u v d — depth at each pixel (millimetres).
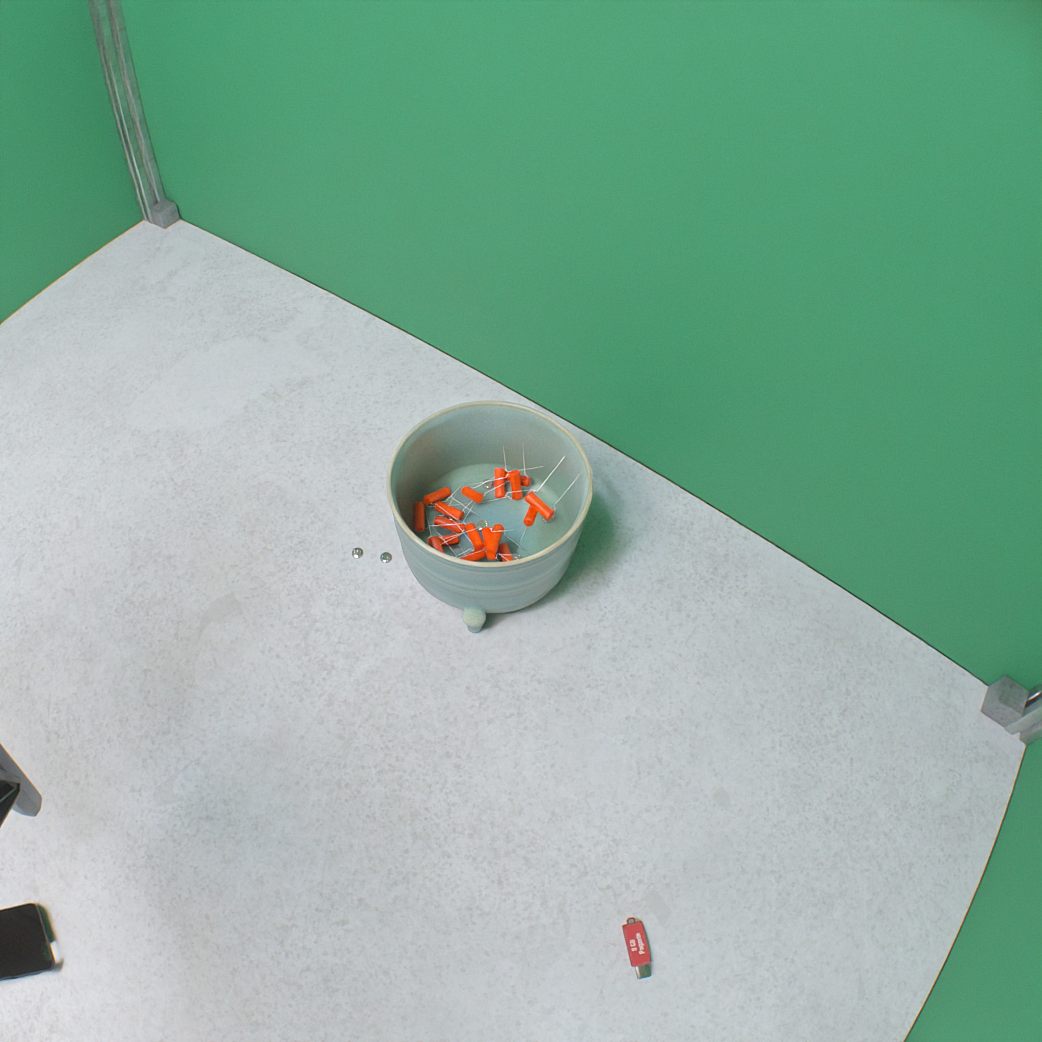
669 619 692
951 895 537
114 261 978
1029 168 325
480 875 549
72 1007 428
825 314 517
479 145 601
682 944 521
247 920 506
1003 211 360
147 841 532
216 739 594
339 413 810
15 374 833
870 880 551
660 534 745
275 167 798
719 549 740
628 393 728
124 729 587
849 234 454
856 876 553
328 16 564
